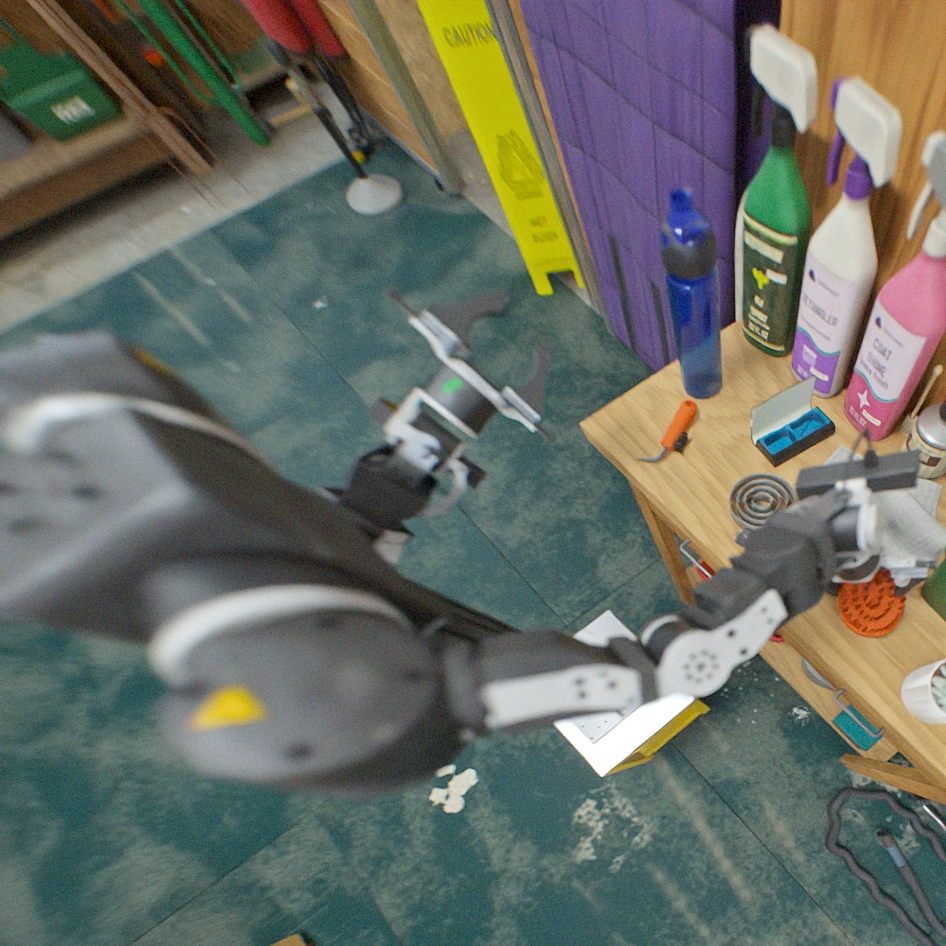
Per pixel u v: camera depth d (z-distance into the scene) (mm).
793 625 552
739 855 1281
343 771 180
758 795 1321
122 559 177
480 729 231
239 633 184
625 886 1266
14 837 1323
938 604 528
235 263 1872
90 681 1437
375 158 2017
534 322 1771
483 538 1541
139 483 176
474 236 1890
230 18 1980
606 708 277
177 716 163
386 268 1853
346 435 1653
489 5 1040
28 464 178
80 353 222
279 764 166
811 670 979
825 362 572
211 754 160
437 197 1950
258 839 1312
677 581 1217
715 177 685
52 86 1675
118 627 192
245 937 1248
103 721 1404
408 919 1254
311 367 1733
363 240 1894
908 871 1224
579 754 1358
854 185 404
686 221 418
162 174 2011
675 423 604
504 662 226
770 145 438
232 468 216
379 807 1329
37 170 1752
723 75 577
